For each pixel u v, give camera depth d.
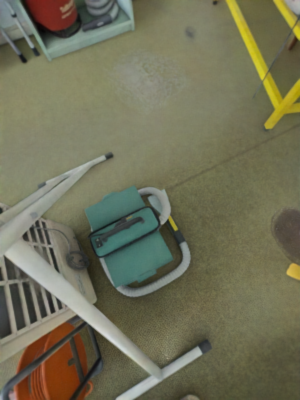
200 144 0.871
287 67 1.024
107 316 0.635
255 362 0.572
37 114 0.993
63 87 1.059
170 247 0.709
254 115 0.917
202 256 0.691
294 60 1.040
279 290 0.638
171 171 0.827
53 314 0.371
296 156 0.822
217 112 0.936
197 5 1.282
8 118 0.992
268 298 0.631
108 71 1.089
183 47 1.132
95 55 1.147
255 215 0.736
